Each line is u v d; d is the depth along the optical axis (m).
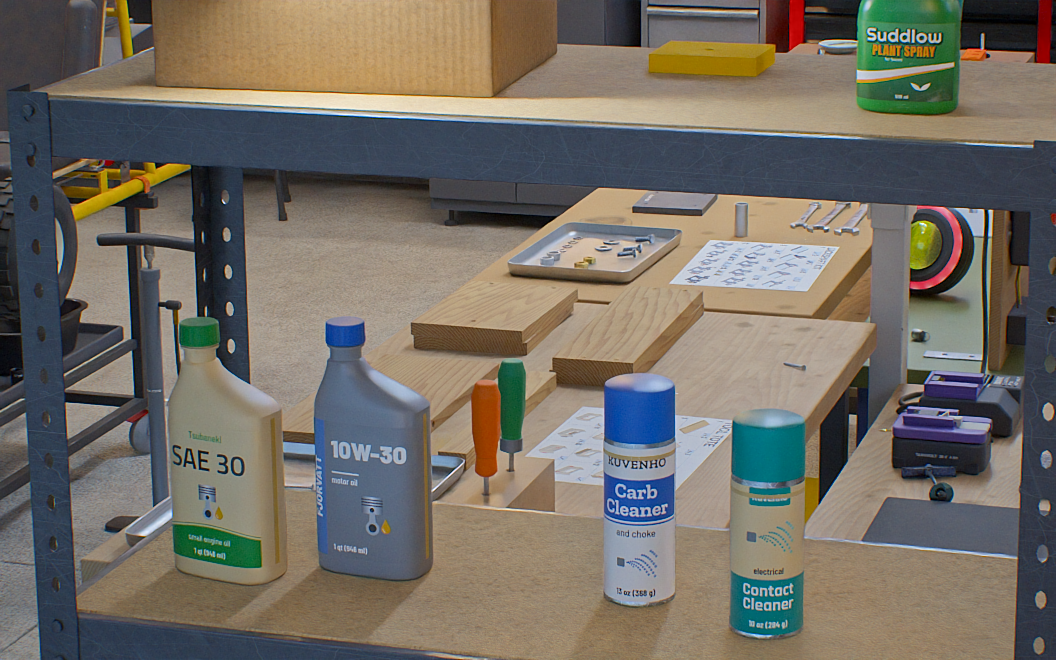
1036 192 2.037
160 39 2.304
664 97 2.245
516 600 2.417
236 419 2.418
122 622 2.381
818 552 2.532
